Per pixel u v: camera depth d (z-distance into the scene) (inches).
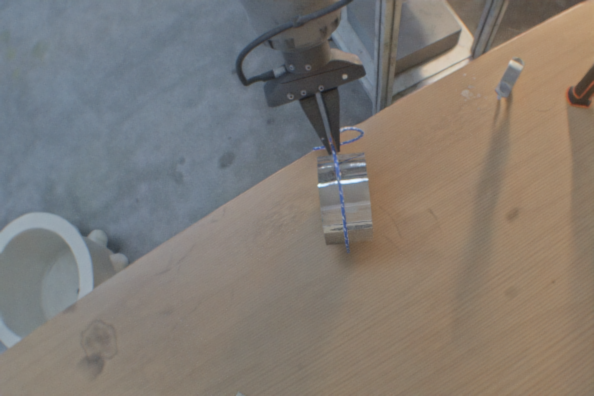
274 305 33.11
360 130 31.77
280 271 33.40
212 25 74.27
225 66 73.24
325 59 24.79
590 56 35.33
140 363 32.65
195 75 73.12
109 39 74.36
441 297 33.06
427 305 33.01
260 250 33.60
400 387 32.31
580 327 32.66
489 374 32.34
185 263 33.54
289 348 32.73
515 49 35.40
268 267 33.45
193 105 72.46
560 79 35.06
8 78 73.93
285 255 33.54
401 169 34.24
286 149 71.33
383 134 34.58
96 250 63.07
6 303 58.85
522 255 33.37
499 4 54.06
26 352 32.77
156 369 32.59
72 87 73.33
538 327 32.71
